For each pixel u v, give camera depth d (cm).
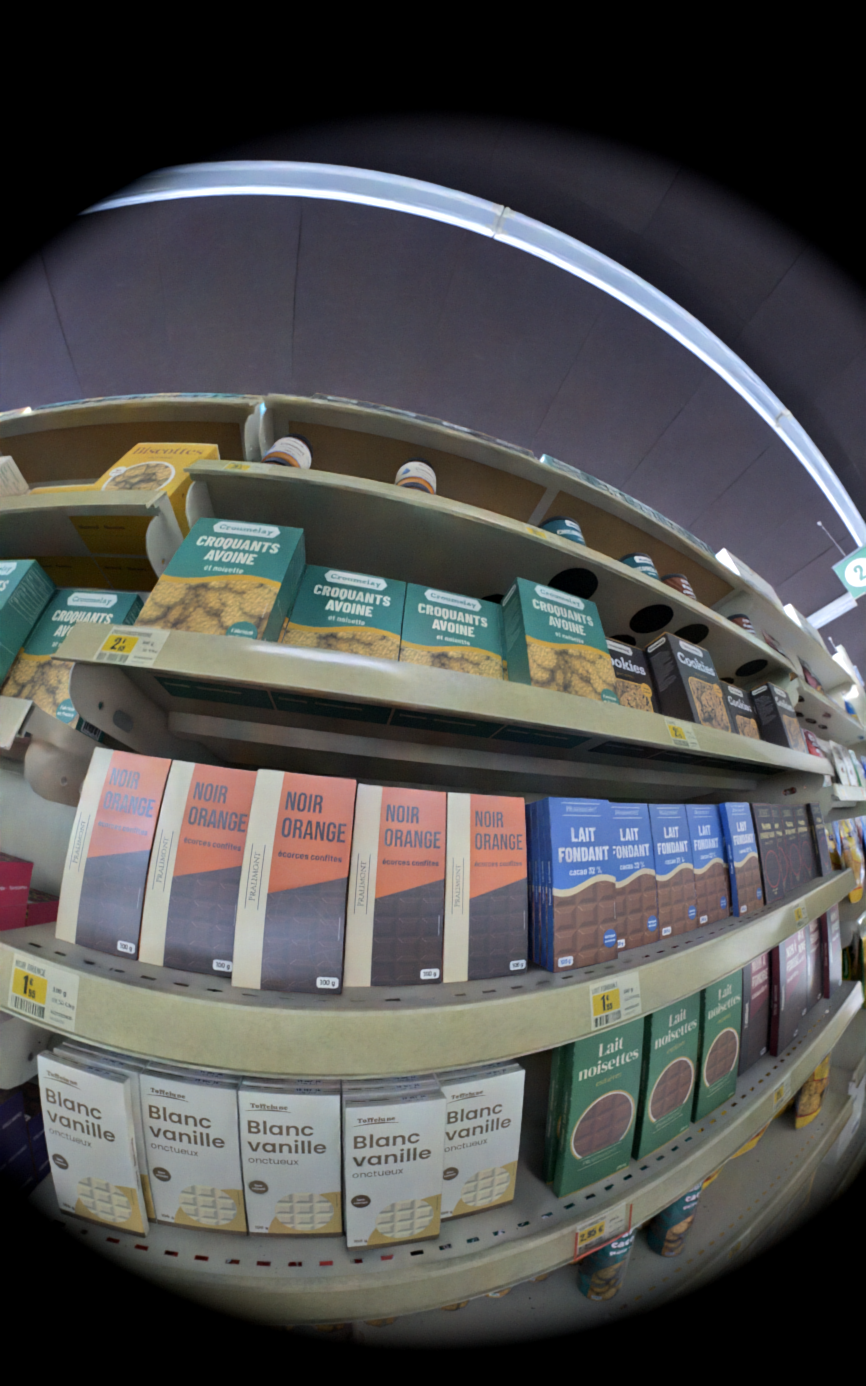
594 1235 10.6
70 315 45.7
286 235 47.5
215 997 15.2
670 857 33.4
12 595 21.4
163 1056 11.9
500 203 40.3
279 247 51.1
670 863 33.1
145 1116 12.0
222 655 22.5
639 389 96.4
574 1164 16.4
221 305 66.4
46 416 27.7
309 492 36.8
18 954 10.9
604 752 46.8
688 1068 22.2
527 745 44.7
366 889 24.0
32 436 30.8
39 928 15.4
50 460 36.9
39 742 17.9
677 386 90.0
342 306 75.6
